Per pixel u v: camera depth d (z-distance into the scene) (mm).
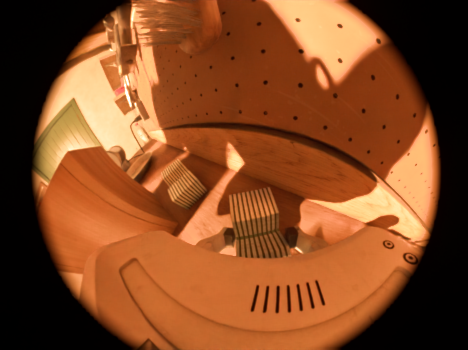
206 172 181
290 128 58
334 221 74
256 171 136
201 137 148
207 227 109
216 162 191
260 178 143
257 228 77
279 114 55
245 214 80
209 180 166
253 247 63
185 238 98
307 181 89
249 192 95
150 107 157
